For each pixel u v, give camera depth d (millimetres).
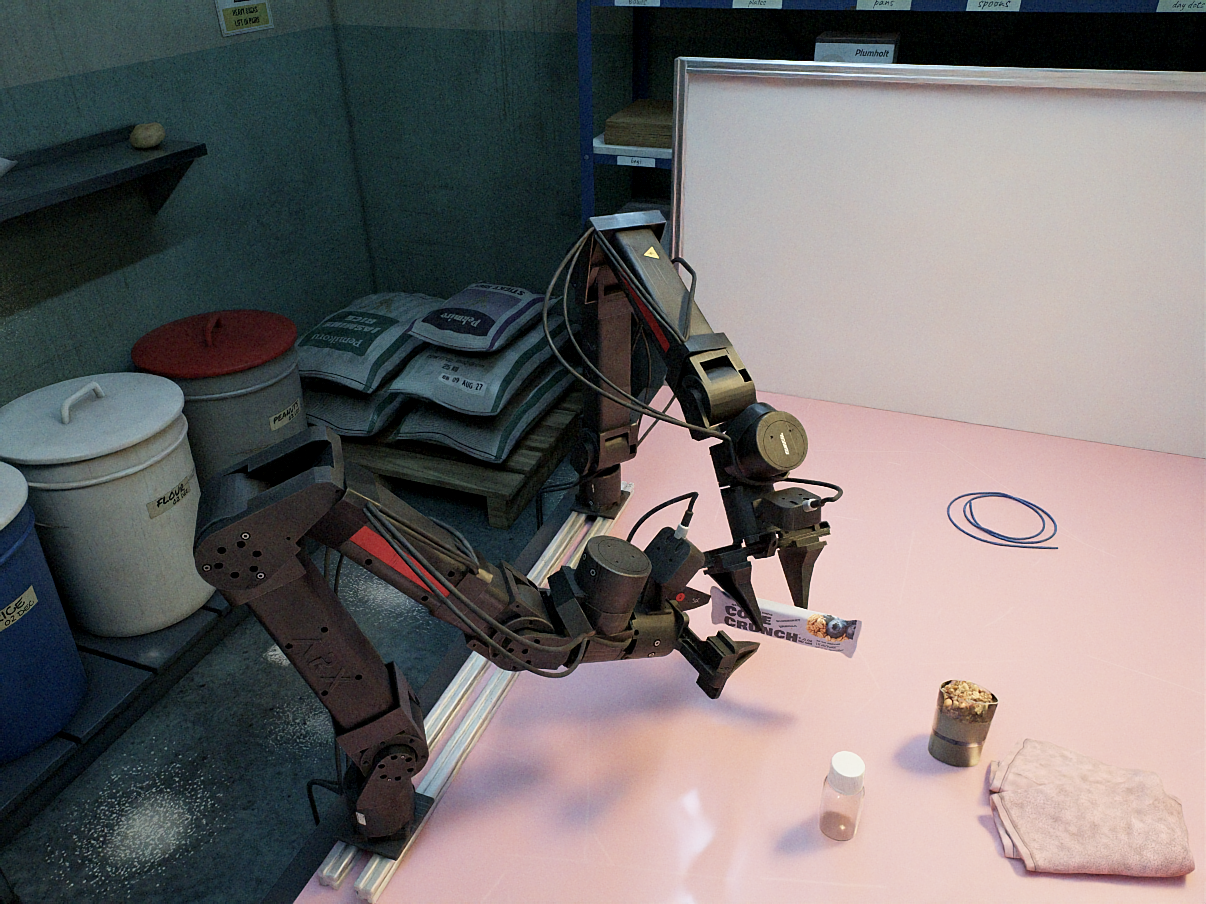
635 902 839
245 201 2701
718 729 1009
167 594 2132
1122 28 2213
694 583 1222
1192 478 1419
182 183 2473
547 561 1235
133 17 2252
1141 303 1389
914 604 1180
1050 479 1423
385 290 3376
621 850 884
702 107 1479
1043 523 1320
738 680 1071
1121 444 1502
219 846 1772
